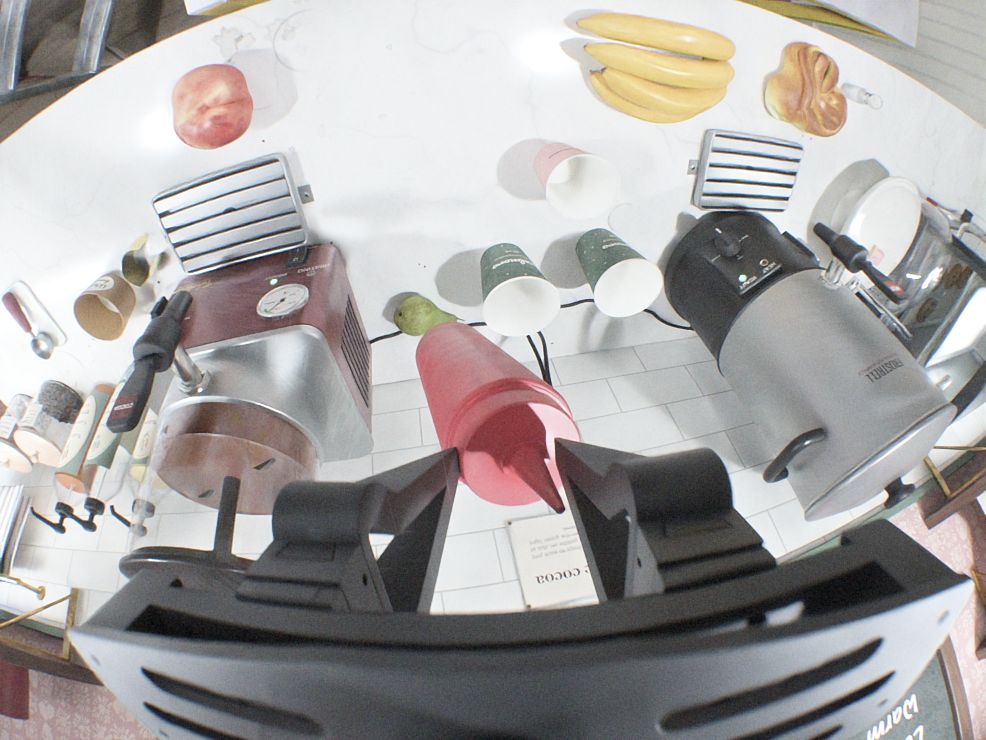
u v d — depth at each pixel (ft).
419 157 1.384
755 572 0.166
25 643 1.067
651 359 2.297
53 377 1.709
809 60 0.997
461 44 1.070
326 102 1.149
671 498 0.223
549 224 1.694
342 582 0.201
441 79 1.163
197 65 0.900
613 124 1.364
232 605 0.178
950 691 0.664
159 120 1.000
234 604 0.179
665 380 2.183
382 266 1.725
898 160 1.445
